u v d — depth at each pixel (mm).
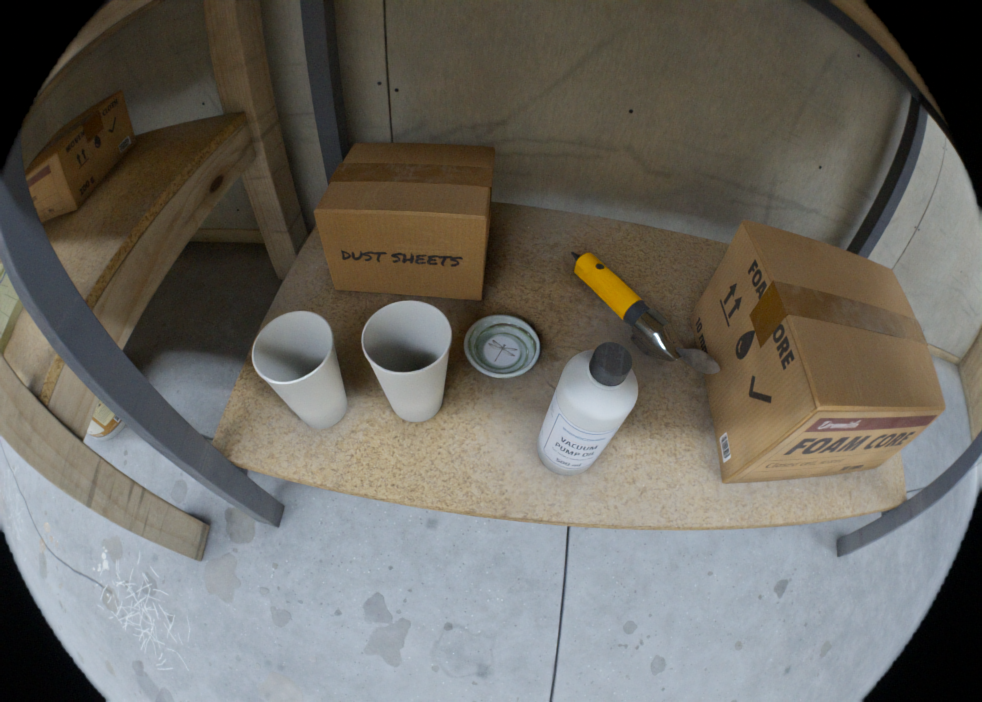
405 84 628
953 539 462
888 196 512
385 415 517
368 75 614
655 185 727
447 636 531
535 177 758
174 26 469
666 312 634
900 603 444
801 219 700
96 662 326
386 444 495
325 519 621
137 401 293
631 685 481
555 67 577
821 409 315
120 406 270
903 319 397
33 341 283
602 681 489
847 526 604
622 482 479
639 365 575
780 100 517
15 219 115
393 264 576
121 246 370
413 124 692
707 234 792
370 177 546
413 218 510
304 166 778
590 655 515
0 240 104
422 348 505
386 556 596
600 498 468
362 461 481
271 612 522
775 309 398
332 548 595
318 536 604
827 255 449
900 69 263
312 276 643
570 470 464
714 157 650
